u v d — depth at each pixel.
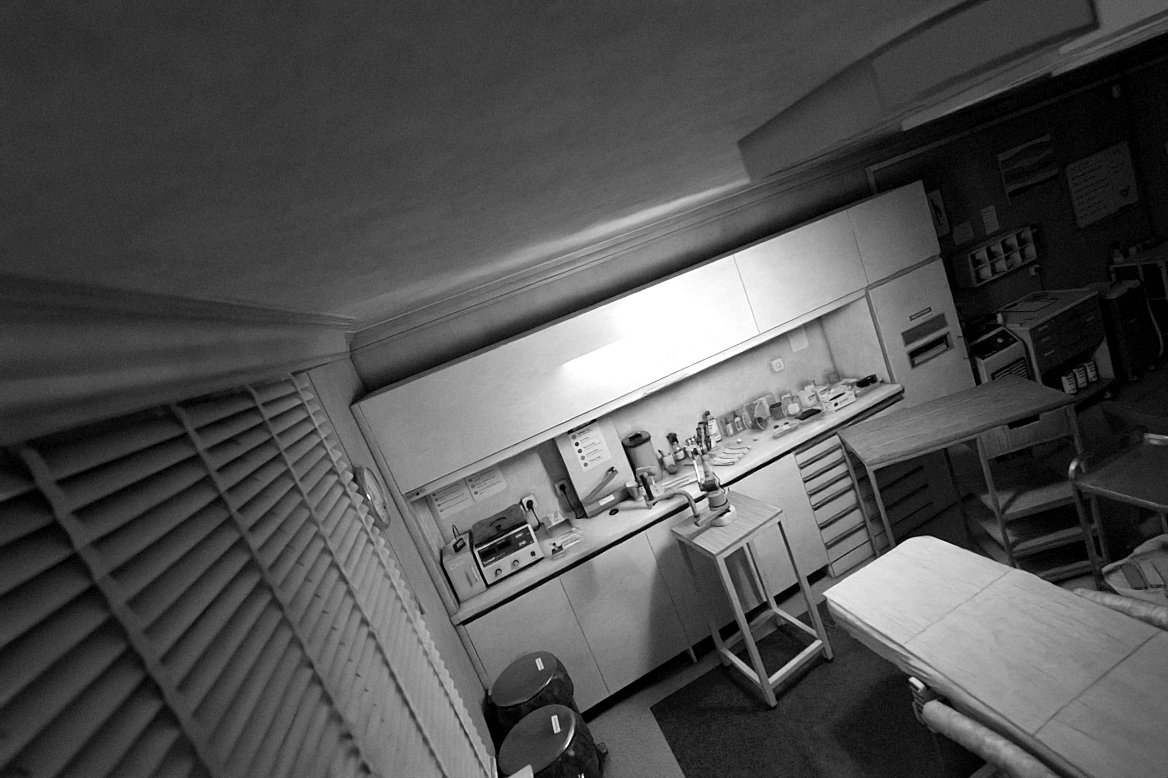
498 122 0.608
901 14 0.794
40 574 0.612
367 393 3.238
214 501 1.011
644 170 1.317
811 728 2.654
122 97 0.324
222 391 1.402
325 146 0.499
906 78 0.940
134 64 0.300
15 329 0.525
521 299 3.482
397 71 0.415
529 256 2.523
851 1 0.652
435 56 0.414
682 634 3.278
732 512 2.896
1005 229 4.696
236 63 0.333
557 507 3.601
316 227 0.747
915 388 3.727
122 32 0.275
